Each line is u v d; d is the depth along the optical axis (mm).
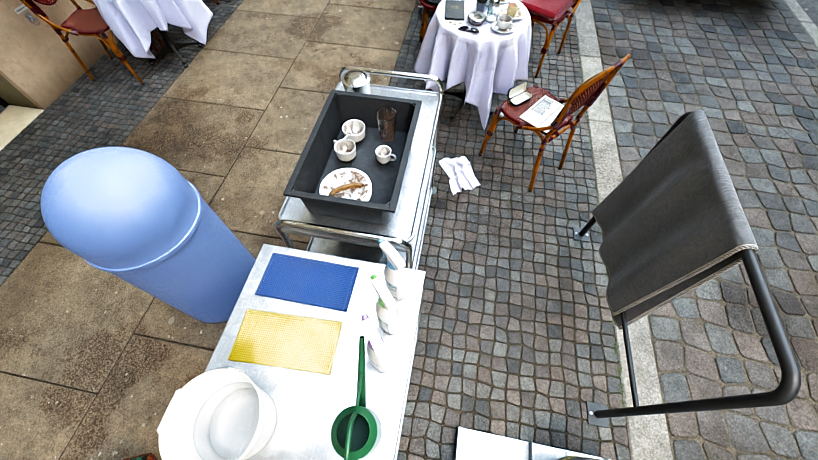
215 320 1890
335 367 966
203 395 830
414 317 1040
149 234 1226
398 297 1047
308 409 912
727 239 1067
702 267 1152
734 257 1086
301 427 891
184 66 3137
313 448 867
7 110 2846
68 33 2708
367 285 1094
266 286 1086
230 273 1705
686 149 1322
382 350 758
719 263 1138
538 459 1594
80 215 1110
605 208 1850
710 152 1206
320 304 1055
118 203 1143
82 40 3053
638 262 1508
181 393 769
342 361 975
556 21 2712
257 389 770
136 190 1178
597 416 1668
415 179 1318
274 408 891
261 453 861
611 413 1550
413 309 1053
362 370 862
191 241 1400
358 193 1248
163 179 1263
